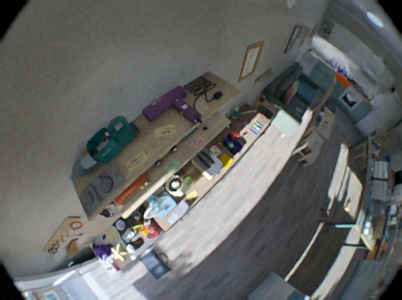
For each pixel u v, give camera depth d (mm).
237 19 537
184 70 601
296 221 1770
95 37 231
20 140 186
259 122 1574
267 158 2229
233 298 1301
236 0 419
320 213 1785
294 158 2228
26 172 240
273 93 2059
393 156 1743
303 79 2529
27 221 272
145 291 1320
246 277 1451
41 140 265
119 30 267
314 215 1782
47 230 425
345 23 1287
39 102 204
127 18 253
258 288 1280
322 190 1956
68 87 265
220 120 943
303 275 1348
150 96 567
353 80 2127
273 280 1226
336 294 928
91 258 1312
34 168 272
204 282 1437
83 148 448
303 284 1265
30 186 271
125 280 1368
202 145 861
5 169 142
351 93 2235
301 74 2486
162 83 564
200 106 612
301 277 1337
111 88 395
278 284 1094
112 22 232
